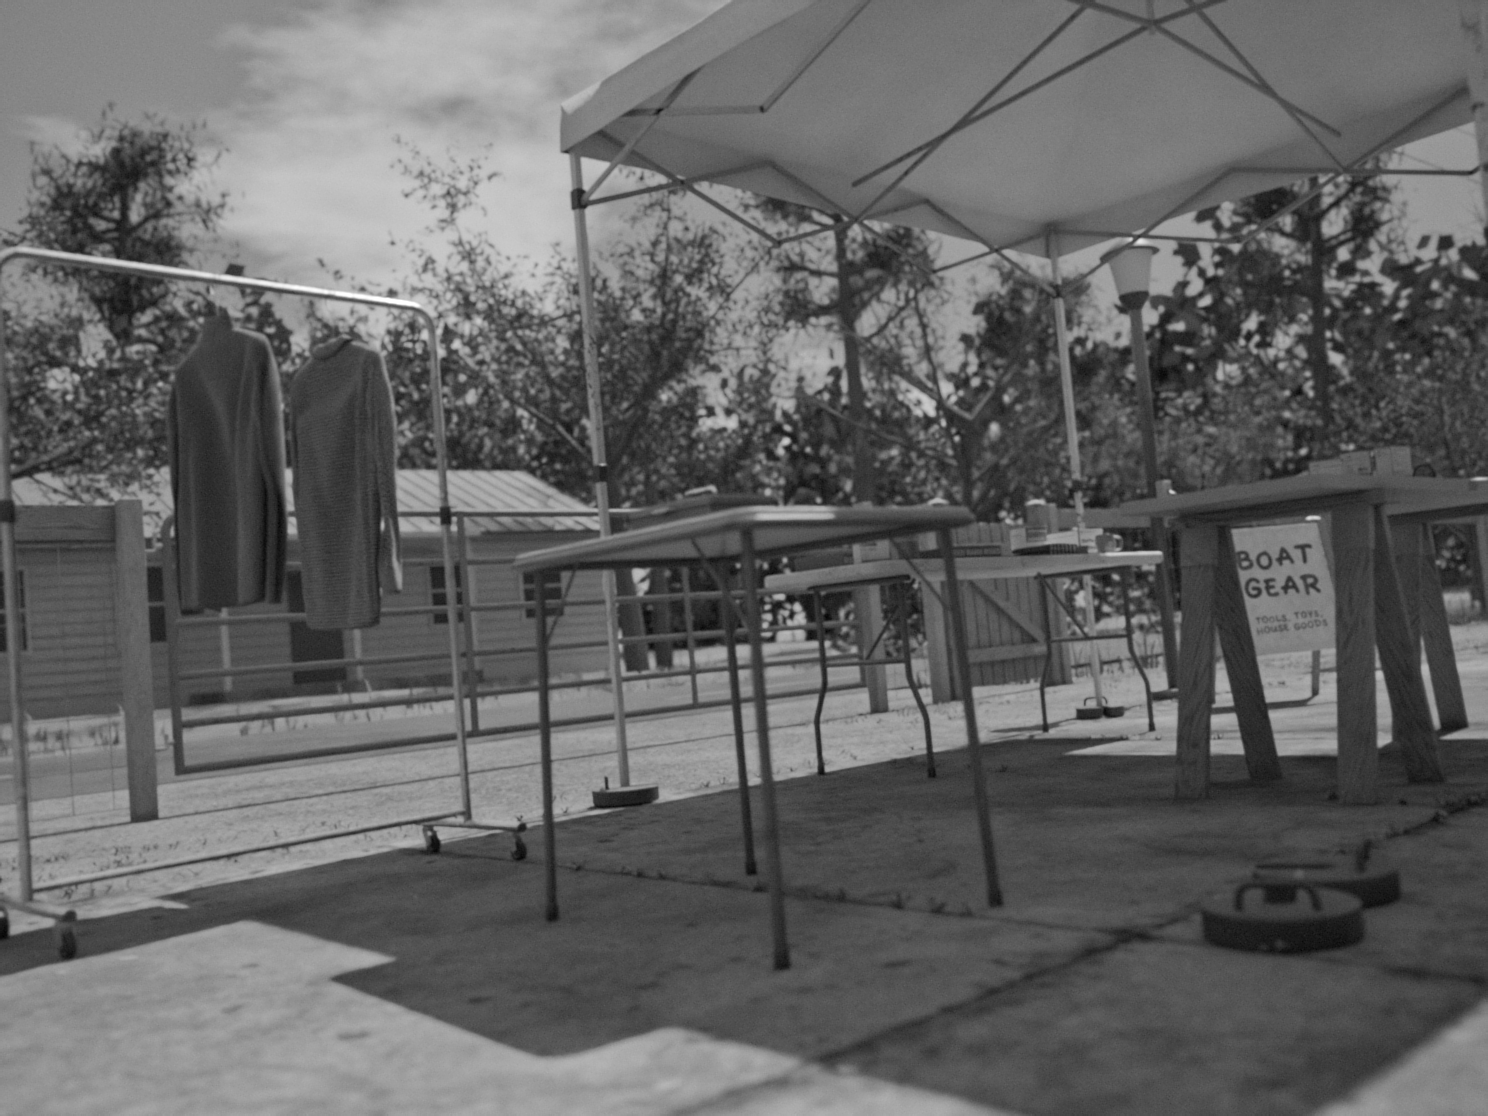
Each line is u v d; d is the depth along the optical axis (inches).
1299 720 213.03
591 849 138.45
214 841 175.37
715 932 93.48
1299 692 273.58
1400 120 211.19
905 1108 56.08
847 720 308.59
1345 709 127.56
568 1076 64.22
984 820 94.15
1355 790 125.26
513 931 99.84
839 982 77.23
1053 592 218.76
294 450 140.47
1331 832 111.72
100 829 204.22
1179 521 145.19
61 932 116.11
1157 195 242.97
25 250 115.19
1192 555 143.36
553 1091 62.19
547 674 103.79
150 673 214.64
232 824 193.91
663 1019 72.68
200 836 182.72
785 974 80.14
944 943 84.49
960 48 200.63
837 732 273.80
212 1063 71.66
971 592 359.41
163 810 227.55
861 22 187.13
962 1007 70.09
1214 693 261.20
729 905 102.66
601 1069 64.86
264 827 187.14
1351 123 216.72
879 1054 63.51
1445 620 180.23
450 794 212.10
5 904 112.98
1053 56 209.02
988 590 362.01
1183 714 140.42
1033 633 373.60
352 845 159.03
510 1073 65.47
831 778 186.78
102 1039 78.66
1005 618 368.21
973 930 87.37
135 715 212.47
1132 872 102.03
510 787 215.22
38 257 116.00
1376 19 193.18
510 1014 76.42
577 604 272.66
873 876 109.61
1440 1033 59.68
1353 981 68.73
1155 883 97.26
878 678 328.85
